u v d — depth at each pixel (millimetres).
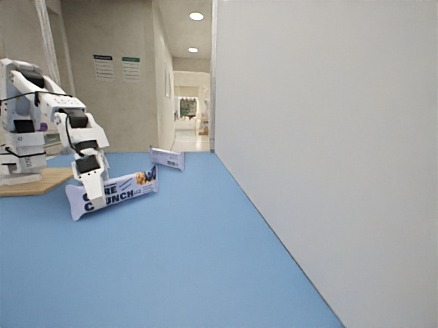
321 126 183
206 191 426
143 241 257
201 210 344
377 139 130
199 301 178
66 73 2189
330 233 174
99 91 2367
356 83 145
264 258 233
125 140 2561
